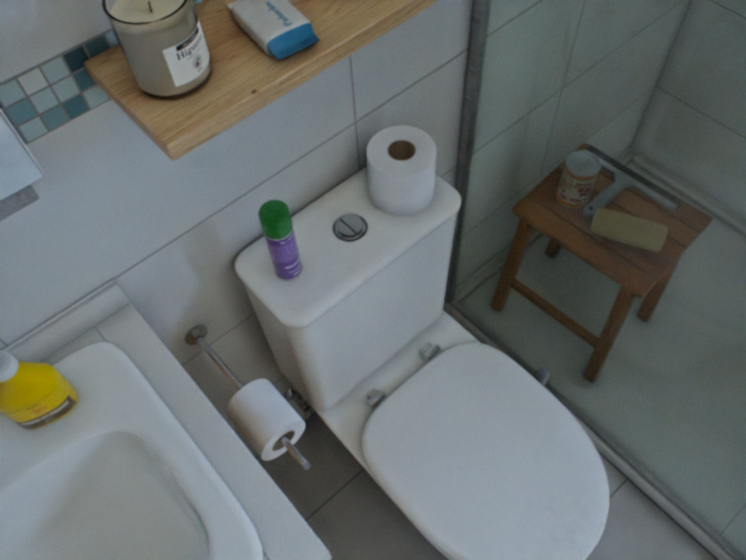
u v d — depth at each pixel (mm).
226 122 664
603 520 1179
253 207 1048
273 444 1047
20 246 798
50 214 798
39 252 822
